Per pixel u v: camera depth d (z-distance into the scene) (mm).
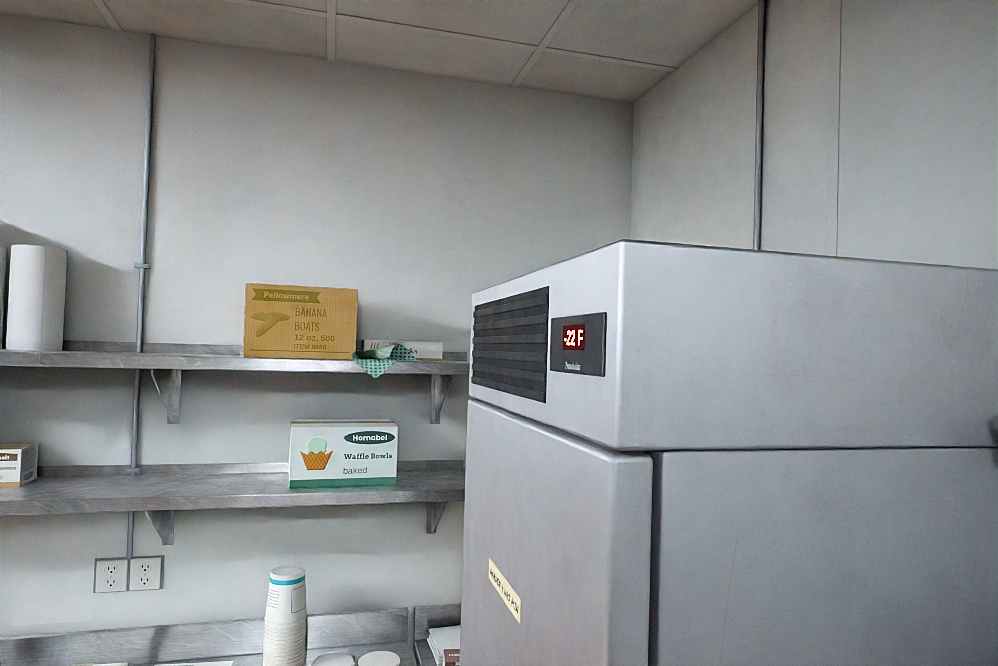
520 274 2184
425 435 2091
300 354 1738
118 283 1868
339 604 2013
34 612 1799
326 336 1759
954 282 763
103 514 1848
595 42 1863
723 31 1777
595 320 699
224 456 1934
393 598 2056
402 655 1934
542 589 838
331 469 1783
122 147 1876
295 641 1807
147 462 1879
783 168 1518
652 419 658
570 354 768
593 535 685
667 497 661
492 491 1107
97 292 1853
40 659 1771
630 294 654
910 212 1178
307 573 1990
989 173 1038
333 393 2019
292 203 1996
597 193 2262
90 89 1857
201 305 1924
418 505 2082
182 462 1904
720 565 675
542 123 2214
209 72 1941
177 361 1629
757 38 1631
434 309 2106
